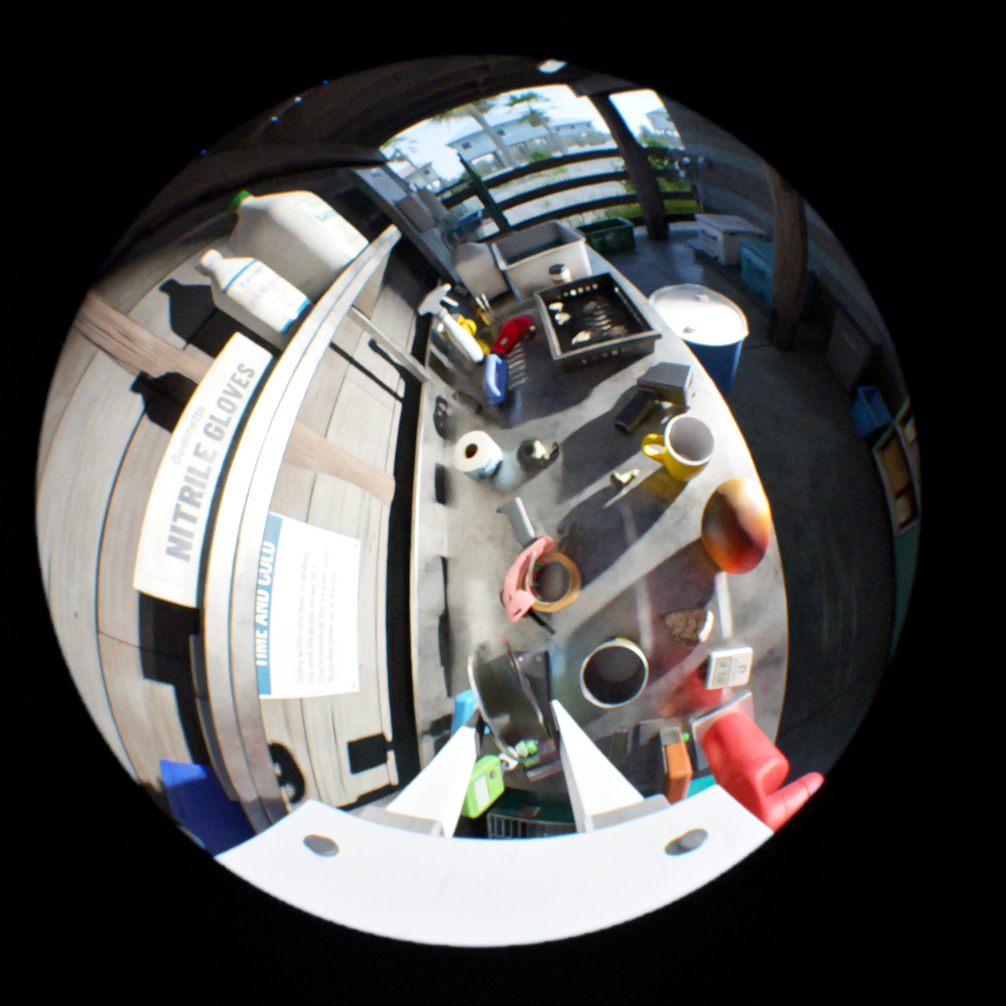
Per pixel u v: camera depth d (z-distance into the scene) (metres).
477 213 1.221
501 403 0.680
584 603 0.444
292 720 0.283
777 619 0.238
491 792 0.237
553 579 0.487
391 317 0.812
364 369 0.657
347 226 0.257
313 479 0.474
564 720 0.096
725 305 0.554
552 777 0.332
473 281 0.821
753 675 0.229
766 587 0.272
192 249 0.151
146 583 0.067
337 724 0.350
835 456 0.552
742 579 0.305
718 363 0.623
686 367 0.397
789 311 0.560
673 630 0.328
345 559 0.497
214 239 0.193
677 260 1.436
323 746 0.302
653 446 0.463
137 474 0.164
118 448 0.128
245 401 0.158
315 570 0.431
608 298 0.624
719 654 0.275
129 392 0.134
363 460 0.604
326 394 0.532
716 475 0.380
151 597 0.158
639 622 0.383
